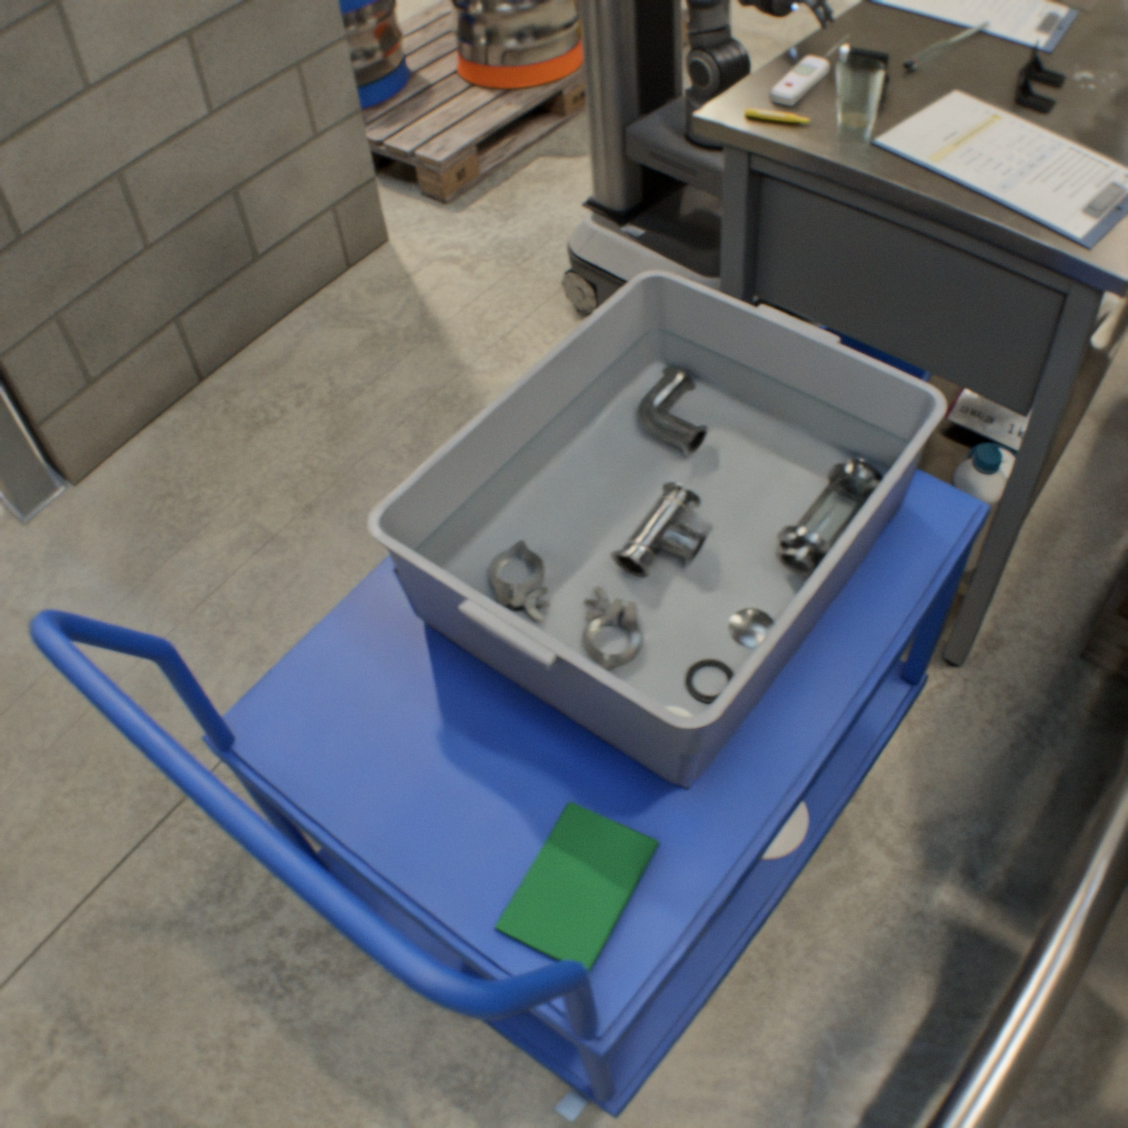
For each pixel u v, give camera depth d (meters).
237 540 2.115
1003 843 1.607
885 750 1.731
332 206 2.491
